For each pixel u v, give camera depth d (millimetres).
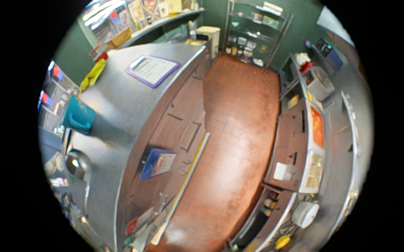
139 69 187
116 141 132
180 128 354
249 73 2032
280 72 1851
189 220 1072
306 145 674
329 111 653
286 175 805
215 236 936
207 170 1374
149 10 1173
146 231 297
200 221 1070
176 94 225
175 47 221
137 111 151
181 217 1088
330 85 518
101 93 176
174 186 655
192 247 801
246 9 901
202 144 1242
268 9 578
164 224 831
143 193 215
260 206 979
